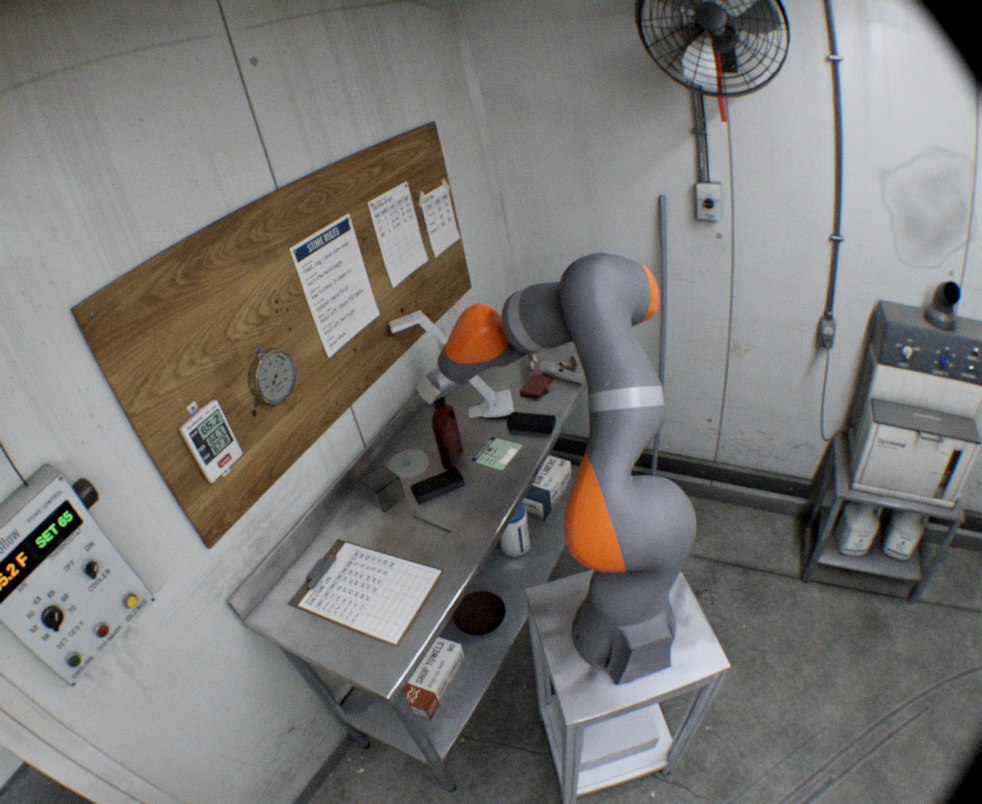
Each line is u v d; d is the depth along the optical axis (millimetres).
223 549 1243
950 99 838
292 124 1186
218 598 1246
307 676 1462
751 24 993
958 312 1182
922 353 1208
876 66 955
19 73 652
